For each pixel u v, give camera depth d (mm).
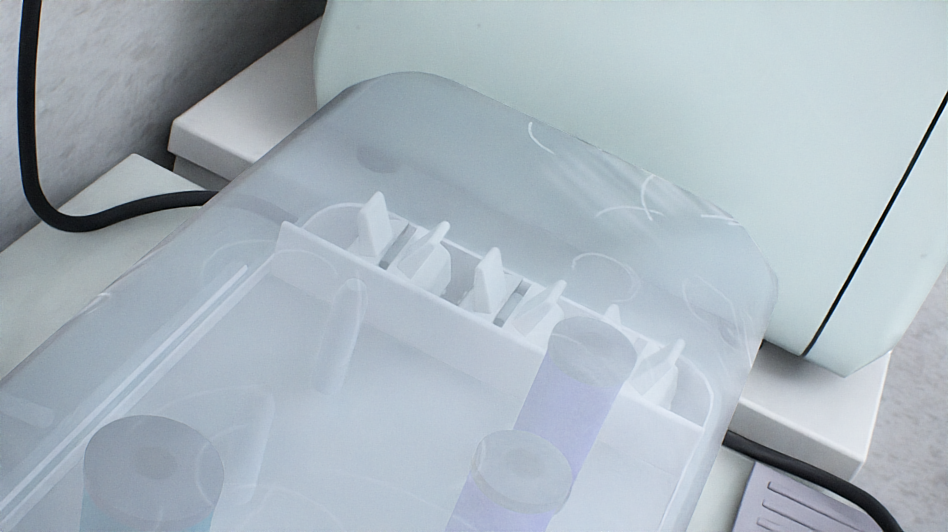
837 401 567
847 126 488
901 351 992
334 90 565
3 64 481
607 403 383
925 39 460
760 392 557
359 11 542
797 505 503
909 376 1000
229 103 613
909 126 478
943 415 1004
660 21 496
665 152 522
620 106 520
